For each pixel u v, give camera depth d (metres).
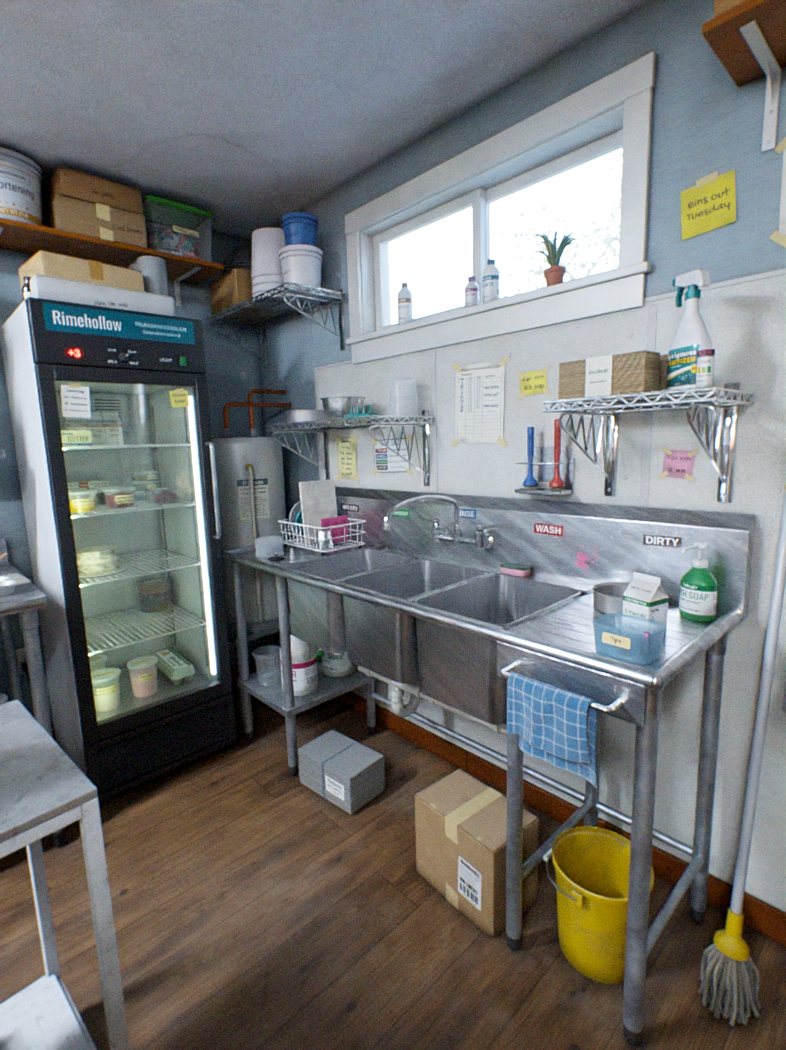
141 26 1.387
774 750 1.363
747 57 1.145
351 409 2.056
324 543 2.244
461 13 1.378
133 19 1.364
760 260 1.258
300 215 2.192
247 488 2.496
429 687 1.514
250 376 2.925
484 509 1.883
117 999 0.894
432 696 1.510
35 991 1.192
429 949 1.417
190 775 2.203
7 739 0.992
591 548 1.608
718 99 1.277
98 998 1.318
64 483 1.805
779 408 1.265
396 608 1.488
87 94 1.645
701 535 1.381
